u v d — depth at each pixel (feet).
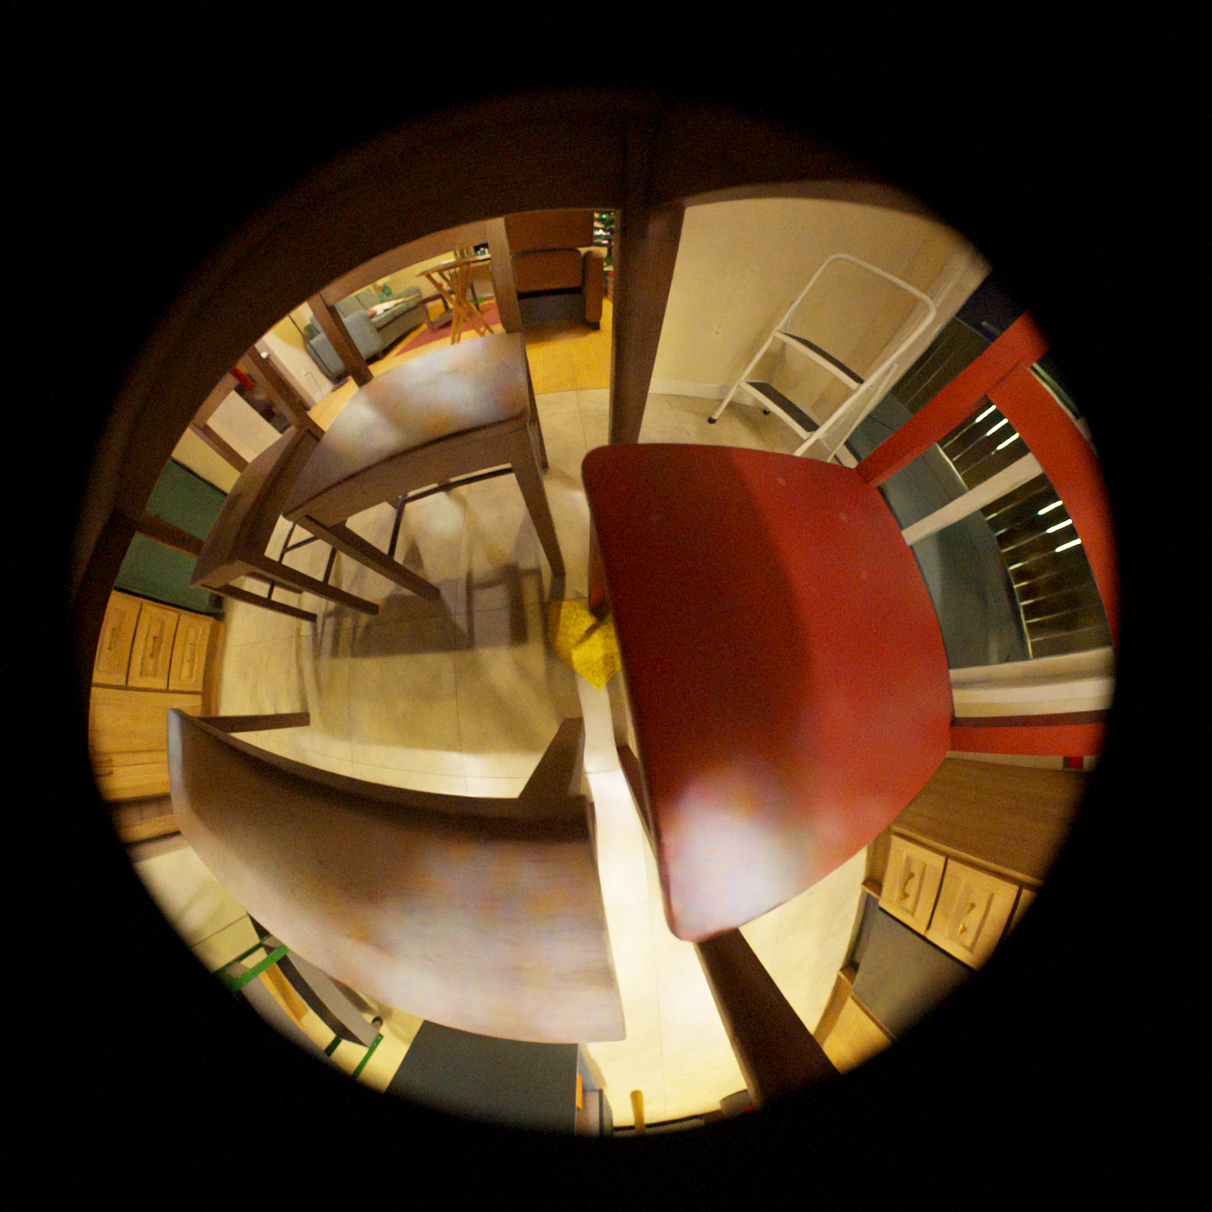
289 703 1.682
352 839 0.321
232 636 1.881
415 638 1.949
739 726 0.412
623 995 0.831
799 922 0.997
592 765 1.679
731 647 0.457
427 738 1.703
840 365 1.279
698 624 0.471
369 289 3.547
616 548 0.518
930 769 0.315
